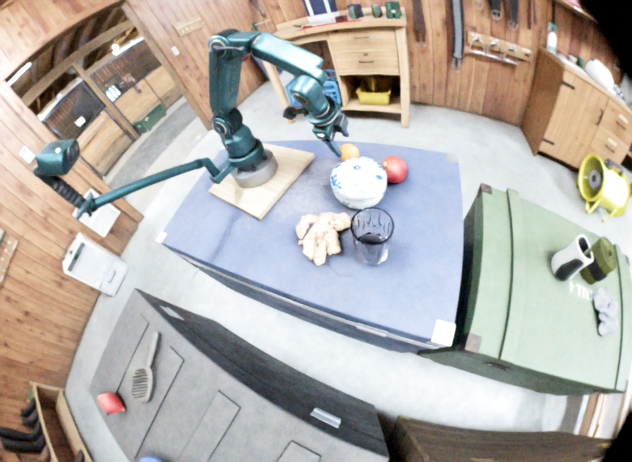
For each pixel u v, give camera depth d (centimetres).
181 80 194.9
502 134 101.9
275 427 34.2
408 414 62.8
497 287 35.2
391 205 47.3
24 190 98.2
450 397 58.3
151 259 171.3
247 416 37.1
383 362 79.2
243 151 56.6
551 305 24.1
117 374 53.0
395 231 44.0
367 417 48.1
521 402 37.1
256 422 35.8
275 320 107.8
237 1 193.5
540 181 73.3
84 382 132.6
